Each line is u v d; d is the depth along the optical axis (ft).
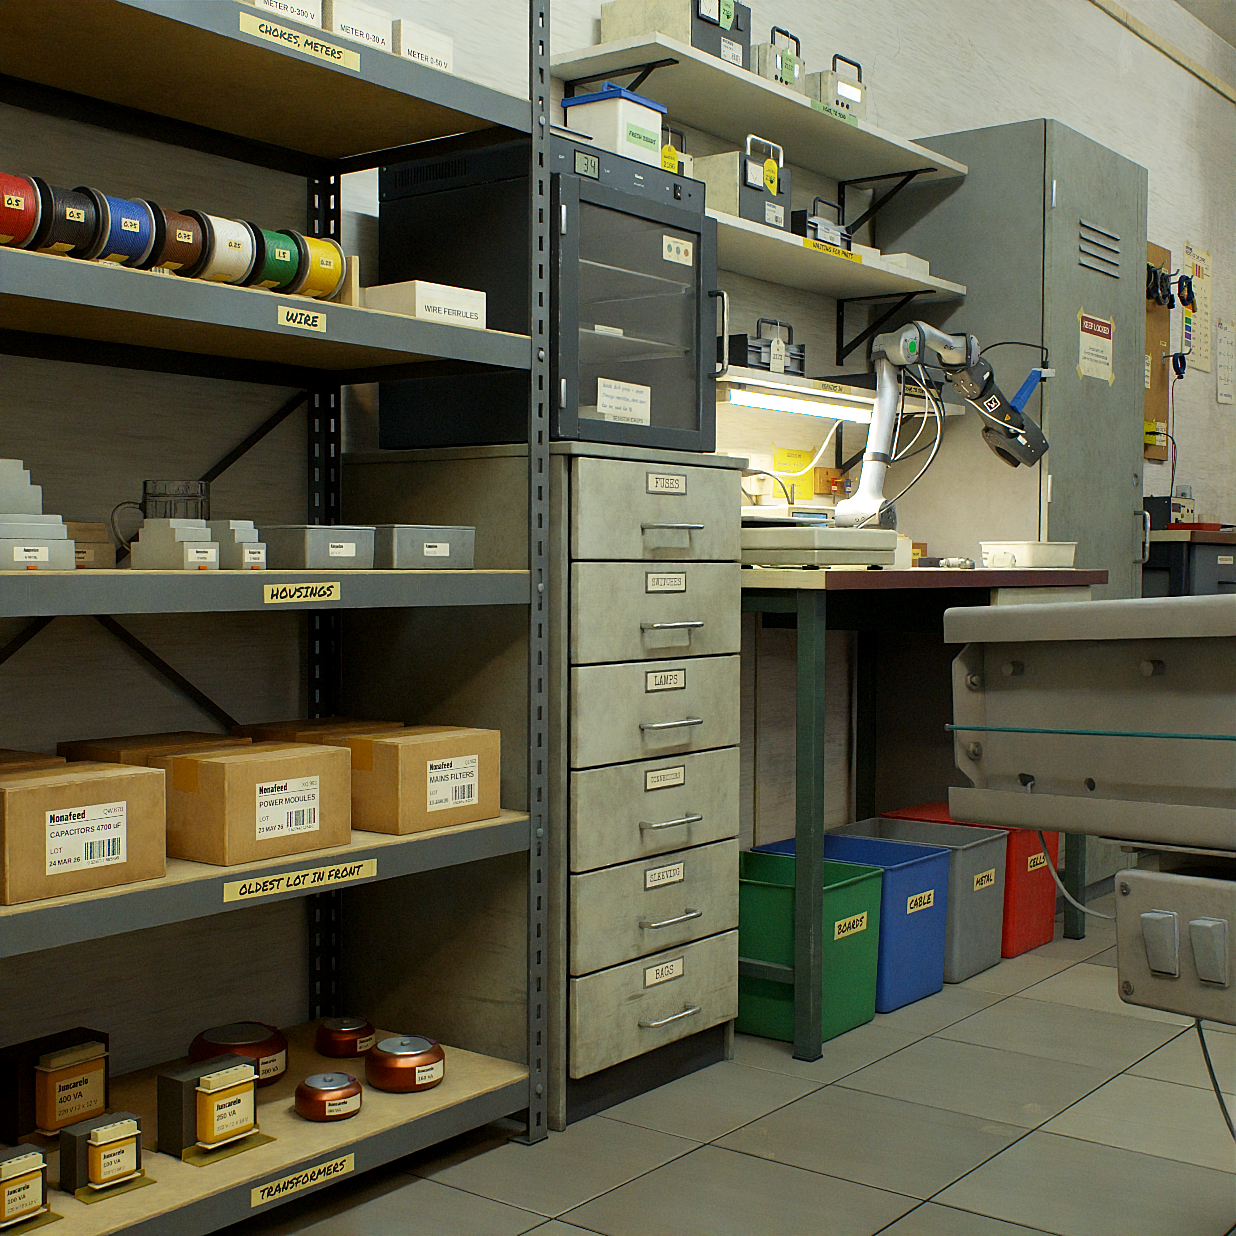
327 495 8.482
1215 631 4.272
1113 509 13.224
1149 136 17.851
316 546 6.676
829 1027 9.287
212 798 6.310
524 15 9.734
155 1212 5.983
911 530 12.861
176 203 7.803
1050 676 4.950
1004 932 11.251
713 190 10.262
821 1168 7.347
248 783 6.354
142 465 7.688
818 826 8.902
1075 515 12.611
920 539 12.817
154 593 5.902
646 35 9.306
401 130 7.797
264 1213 6.812
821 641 8.878
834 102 11.288
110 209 6.049
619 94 8.504
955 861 10.504
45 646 7.307
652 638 8.176
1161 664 4.591
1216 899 4.217
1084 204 12.599
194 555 6.187
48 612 5.564
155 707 7.780
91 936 5.730
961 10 14.229
